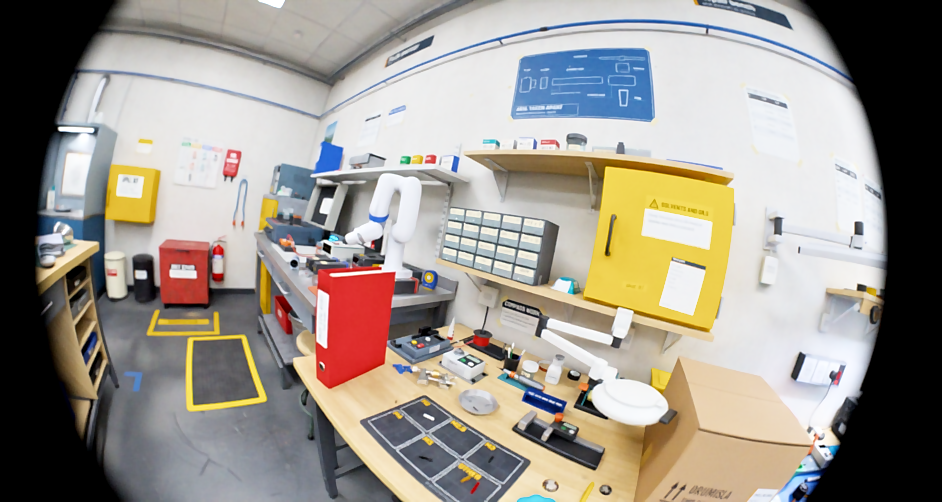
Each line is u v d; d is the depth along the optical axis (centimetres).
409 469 35.6
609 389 41.0
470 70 128.1
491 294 110.0
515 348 102.9
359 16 152.3
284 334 159.1
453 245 98.9
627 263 59.2
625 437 47.2
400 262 113.3
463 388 68.3
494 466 39.4
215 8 86.6
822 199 24.5
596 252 64.7
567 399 67.1
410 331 144.3
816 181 26.1
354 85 223.3
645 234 56.4
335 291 52.2
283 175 208.2
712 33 47.0
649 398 35.4
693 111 61.5
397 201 157.6
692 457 19.5
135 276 108.2
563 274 94.3
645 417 31.1
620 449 42.9
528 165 95.5
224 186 200.6
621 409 34.4
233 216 213.5
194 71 127.6
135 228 115.8
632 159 61.3
